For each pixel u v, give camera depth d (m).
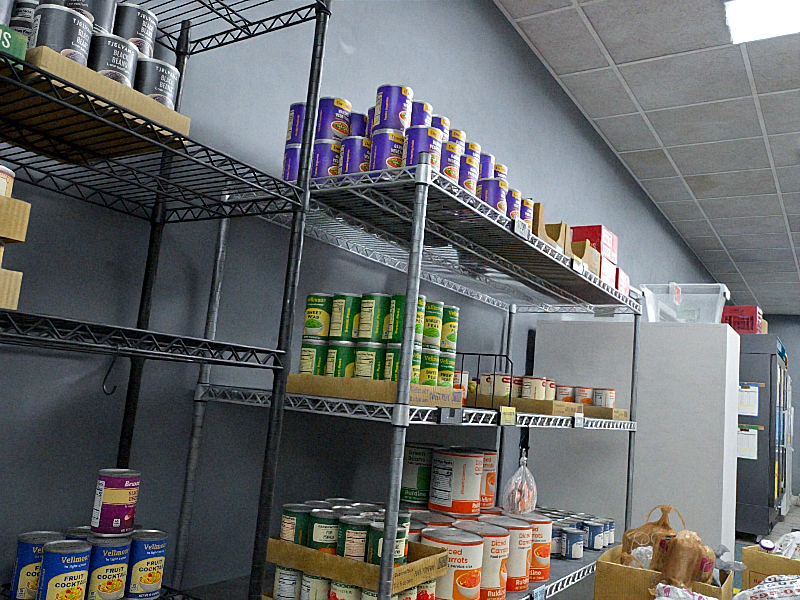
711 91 3.742
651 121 4.198
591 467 3.160
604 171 4.553
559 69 3.670
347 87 2.180
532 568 1.986
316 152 1.619
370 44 2.285
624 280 2.788
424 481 2.129
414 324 1.344
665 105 3.967
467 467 1.986
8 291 0.856
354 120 1.699
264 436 1.872
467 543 1.611
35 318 0.935
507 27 3.221
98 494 1.250
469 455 1.992
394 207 1.648
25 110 1.016
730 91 3.724
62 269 1.384
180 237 1.631
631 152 4.721
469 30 2.893
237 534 1.790
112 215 1.479
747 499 6.428
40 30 0.930
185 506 1.594
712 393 2.934
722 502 2.844
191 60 1.656
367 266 2.277
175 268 1.619
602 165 4.515
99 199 1.452
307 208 1.293
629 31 3.241
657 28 3.192
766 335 6.569
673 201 5.683
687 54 3.394
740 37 3.049
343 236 2.099
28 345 1.300
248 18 1.815
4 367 1.289
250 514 1.829
